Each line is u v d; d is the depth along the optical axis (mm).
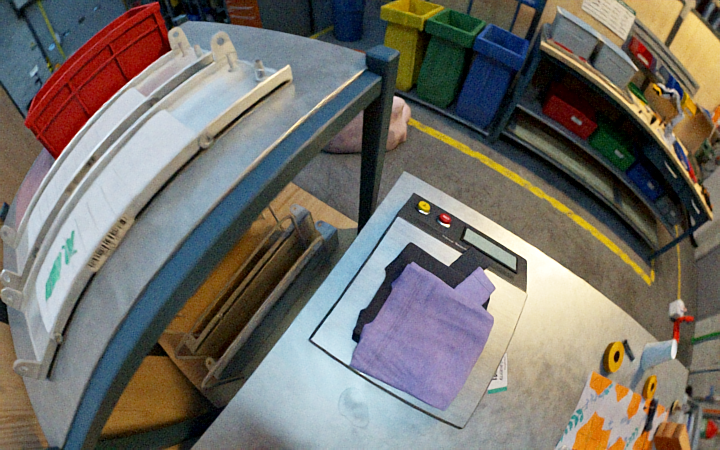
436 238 386
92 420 92
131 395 315
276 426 305
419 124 1880
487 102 1591
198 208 201
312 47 332
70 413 79
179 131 231
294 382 345
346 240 785
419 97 1944
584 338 350
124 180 200
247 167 222
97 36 267
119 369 132
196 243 190
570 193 1595
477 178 1639
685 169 649
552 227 1455
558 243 1397
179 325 636
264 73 270
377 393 338
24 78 1984
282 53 325
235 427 297
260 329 556
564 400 293
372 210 640
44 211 181
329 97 271
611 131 1302
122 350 139
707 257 875
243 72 286
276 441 291
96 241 167
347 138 1554
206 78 286
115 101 278
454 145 1781
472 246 401
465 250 376
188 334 419
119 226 174
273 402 326
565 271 425
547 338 363
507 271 378
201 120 242
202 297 684
